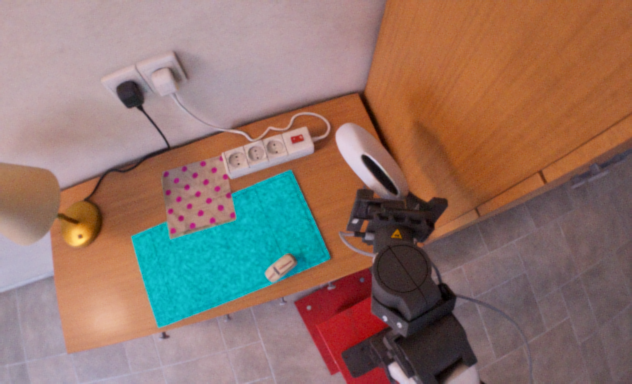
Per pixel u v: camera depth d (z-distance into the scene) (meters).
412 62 0.536
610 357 1.227
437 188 0.603
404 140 0.685
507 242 1.442
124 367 1.275
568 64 0.244
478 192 0.469
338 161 0.759
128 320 0.646
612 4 0.178
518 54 0.302
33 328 1.313
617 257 1.393
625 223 1.452
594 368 1.218
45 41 0.377
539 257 1.413
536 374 1.235
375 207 0.384
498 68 0.341
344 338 0.702
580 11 0.209
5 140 0.510
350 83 0.792
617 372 1.197
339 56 0.676
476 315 1.339
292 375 1.277
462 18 0.367
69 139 0.598
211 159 0.762
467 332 1.317
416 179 0.688
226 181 0.745
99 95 0.527
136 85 0.531
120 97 0.512
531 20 0.266
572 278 1.372
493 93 0.366
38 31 0.357
